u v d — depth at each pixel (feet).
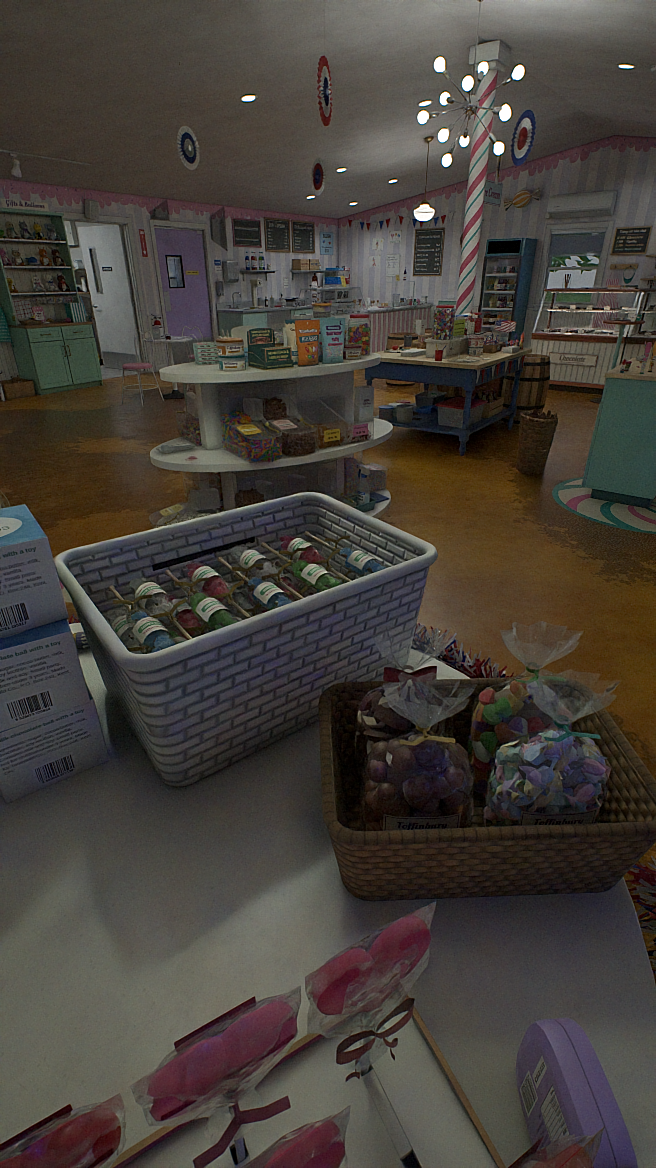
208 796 1.705
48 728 1.664
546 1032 0.975
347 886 1.421
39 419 21.744
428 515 12.966
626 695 7.417
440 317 16.530
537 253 34.800
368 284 41.839
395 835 1.246
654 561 10.840
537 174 33.259
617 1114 0.876
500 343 18.340
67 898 1.431
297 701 1.856
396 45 17.435
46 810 1.665
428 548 1.962
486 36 17.583
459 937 1.342
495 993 1.239
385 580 1.803
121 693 1.765
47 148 21.387
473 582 10.142
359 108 21.802
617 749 1.497
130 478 15.426
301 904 1.413
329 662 1.861
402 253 39.525
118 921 1.379
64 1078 1.115
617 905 1.409
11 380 26.022
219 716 1.664
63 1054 1.149
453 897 1.423
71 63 15.851
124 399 25.194
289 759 1.832
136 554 2.093
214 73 17.507
